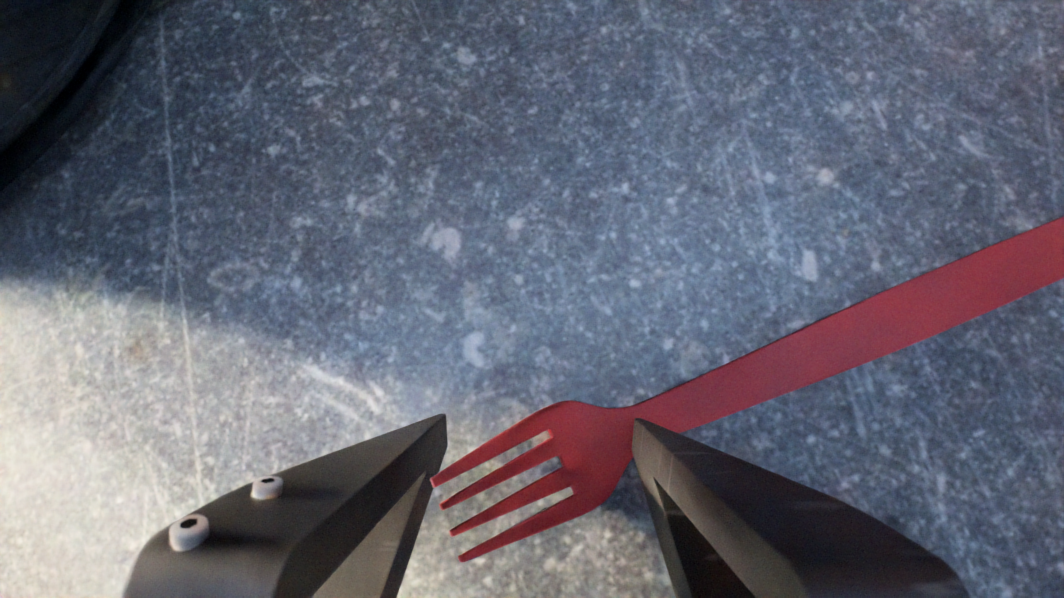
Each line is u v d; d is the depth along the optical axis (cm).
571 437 14.1
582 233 15.8
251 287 16.2
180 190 16.9
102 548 15.0
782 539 7.3
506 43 17.1
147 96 17.5
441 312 15.7
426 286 15.8
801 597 6.5
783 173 15.8
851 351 14.2
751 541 7.7
